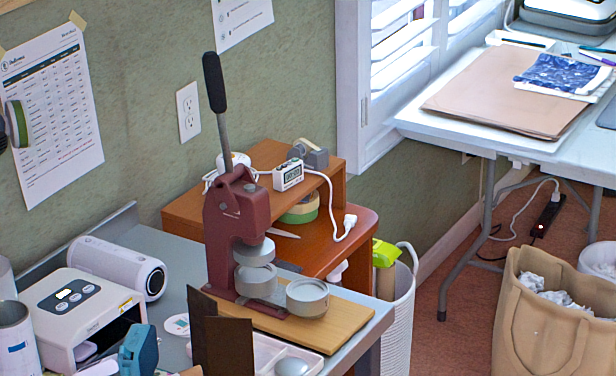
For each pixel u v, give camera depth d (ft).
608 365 9.574
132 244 7.574
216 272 6.995
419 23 10.651
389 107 10.503
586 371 9.667
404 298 9.855
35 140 6.875
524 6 12.066
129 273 6.888
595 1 11.841
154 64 7.639
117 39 7.256
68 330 6.308
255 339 6.702
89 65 7.101
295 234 8.572
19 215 6.941
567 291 10.313
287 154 8.571
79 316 6.389
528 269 10.375
